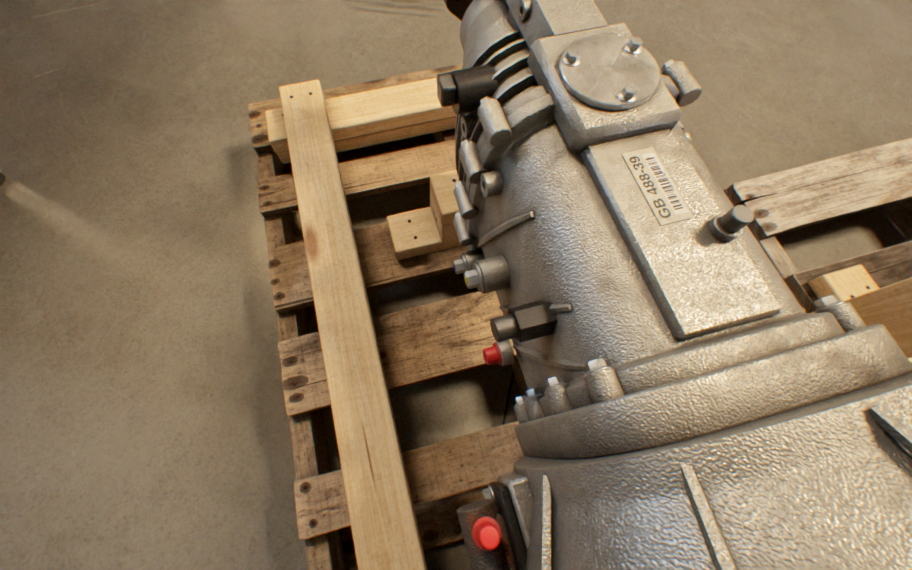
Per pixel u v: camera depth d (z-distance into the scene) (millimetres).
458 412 829
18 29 1261
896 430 193
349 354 623
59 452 802
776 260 832
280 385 850
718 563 187
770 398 241
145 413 829
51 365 867
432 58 1211
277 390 846
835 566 173
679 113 331
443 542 727
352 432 581
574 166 341
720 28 1258
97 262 958
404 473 563
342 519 639
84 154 1078
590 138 326
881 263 806
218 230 990
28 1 1310
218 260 960
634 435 250
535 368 405
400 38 1243
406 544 529
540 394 391
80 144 1091
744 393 242
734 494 202
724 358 261
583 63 341
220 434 814
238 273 947
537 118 357
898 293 494
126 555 736
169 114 1130
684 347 274
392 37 1245
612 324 297
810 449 200
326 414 828
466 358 735
